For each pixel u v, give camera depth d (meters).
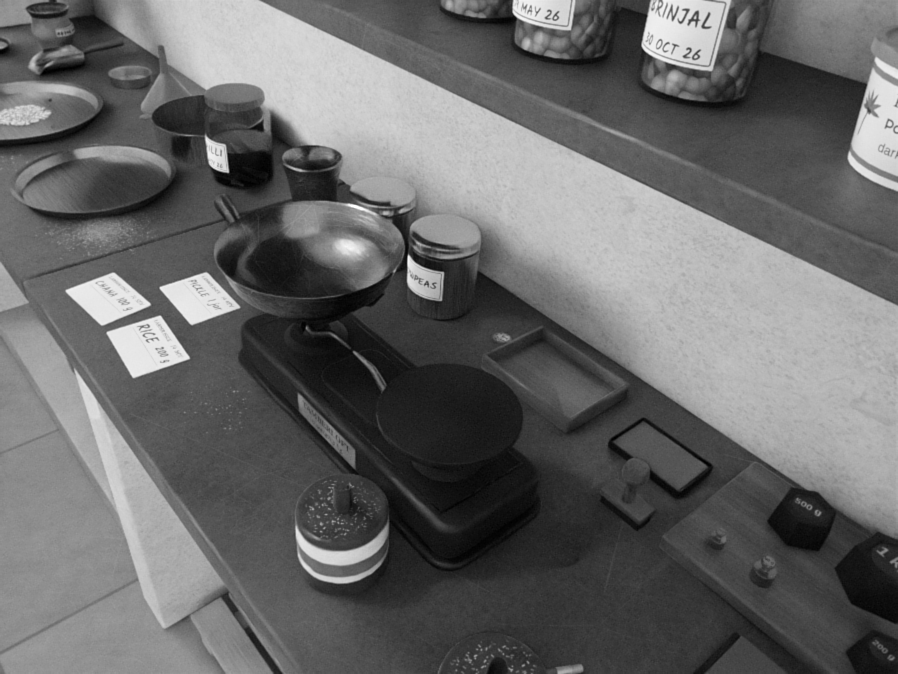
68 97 1.604
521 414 0.736
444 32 0.704
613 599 0.726
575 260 1.005
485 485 0.741
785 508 0.761
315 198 1.240
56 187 1.294
